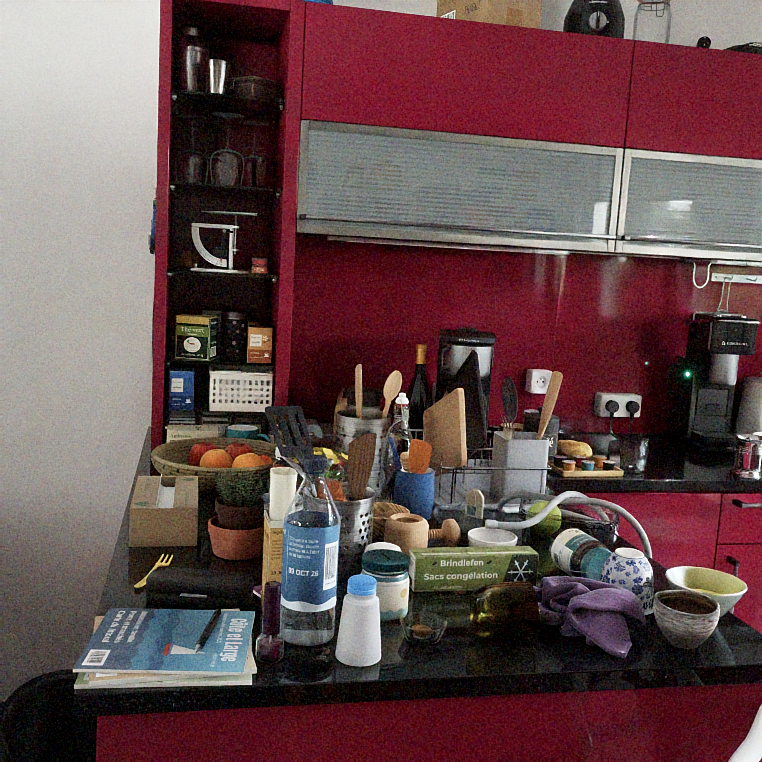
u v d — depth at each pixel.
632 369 2.883
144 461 2.168
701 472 2.406
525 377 2.810
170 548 1.559
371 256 2.653
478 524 1.807
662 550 2.347
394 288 2.681
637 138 2.392
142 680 1.067
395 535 1.575
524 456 1.931
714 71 2.410
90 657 1.098
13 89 2.393
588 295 2.814
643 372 2.892
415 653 1.200
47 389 2.523
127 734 1.077
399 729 1.151
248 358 2.297
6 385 2.499
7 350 2.486
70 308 2.504
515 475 1.933
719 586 1.400
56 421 2.541
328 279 2.636
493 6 2.296
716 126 2.434
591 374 2.855
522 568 1.453
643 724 1.226
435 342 2.732
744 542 2.395
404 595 1.301
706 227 2.589
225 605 1.297
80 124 2.440
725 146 2.448
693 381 2.745
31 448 2.538
